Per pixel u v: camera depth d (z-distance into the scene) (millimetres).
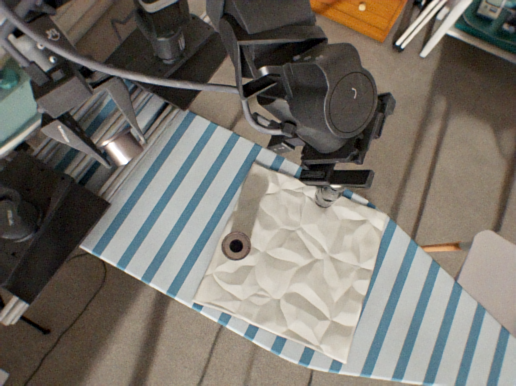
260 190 576
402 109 1666
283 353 501
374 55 1756
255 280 529
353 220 572
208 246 541
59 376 1205
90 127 590
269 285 528
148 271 523
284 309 519
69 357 1226
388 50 1773
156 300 1308
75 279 1310
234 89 294
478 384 508
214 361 1258
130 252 529
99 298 1295
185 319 1295
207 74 610
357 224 570
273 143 425
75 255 1337
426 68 1755
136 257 528
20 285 478
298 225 562
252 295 522
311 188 583
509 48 1549
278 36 255
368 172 337
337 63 228
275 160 597
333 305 527
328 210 574
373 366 505
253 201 569
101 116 598
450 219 1504
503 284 978
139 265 524
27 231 478
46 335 1242
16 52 248
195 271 528
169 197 562
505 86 1758
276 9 254
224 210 562
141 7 474
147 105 611
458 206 1527
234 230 550
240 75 273
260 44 260
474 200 1542
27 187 512
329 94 233
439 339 524
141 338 1263
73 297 1289
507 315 955
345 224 569
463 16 1609
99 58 1626
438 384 504
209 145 596
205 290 518
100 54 1633
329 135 335
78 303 1284
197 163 584
